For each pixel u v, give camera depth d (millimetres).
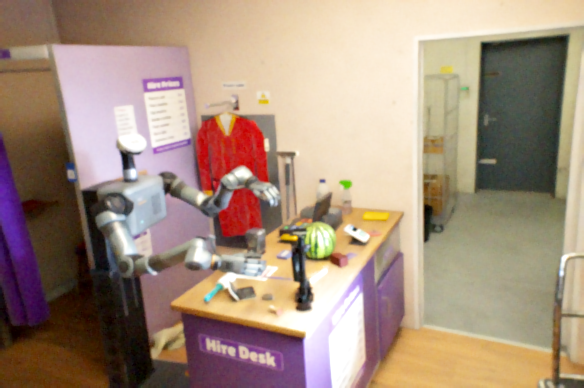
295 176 3388
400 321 3178
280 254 2474
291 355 1874
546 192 6202
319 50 3073
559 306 2192
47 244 4001
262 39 3225
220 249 3863
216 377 2083
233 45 3331
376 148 3077
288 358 1884
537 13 2526
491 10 2609
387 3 2824
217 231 3813
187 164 3551
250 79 3343
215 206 2226
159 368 2650
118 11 3679
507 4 2572
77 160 2703
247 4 3207
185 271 3604
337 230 2818
